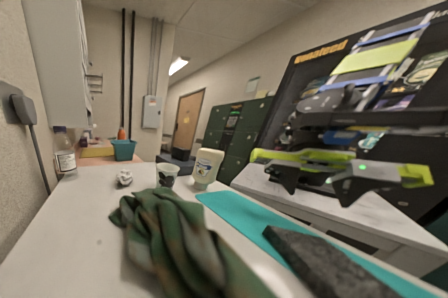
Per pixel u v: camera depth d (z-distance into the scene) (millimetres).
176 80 3586
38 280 156
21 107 324
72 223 246
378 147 750
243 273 109
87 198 329
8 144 308
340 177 208
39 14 420
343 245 206
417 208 665
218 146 2036
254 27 1626
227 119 1863
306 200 335
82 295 143
